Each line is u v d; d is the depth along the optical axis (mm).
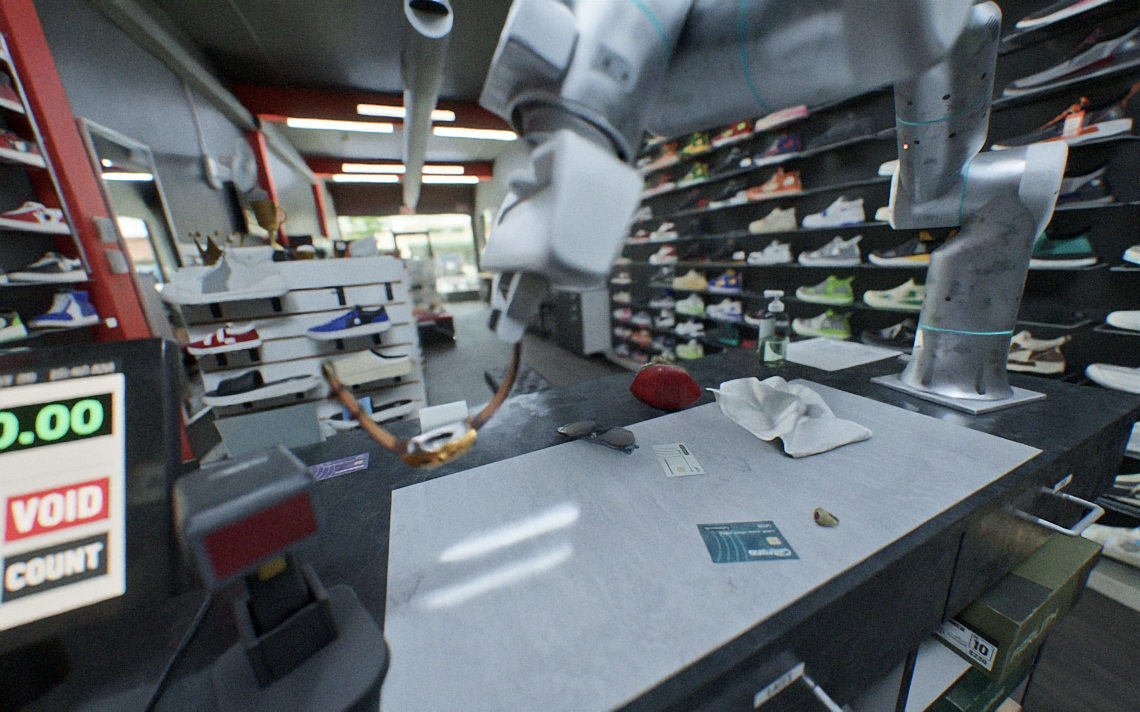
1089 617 1298
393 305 1337
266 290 1106
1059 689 1104
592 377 4047
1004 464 493
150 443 271
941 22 200
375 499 507
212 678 281
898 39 199
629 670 280
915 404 683
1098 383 1369
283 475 243
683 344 3480
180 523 207
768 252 2364
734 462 535
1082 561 665
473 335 6598
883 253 1801
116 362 277
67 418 260
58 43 1989
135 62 2614
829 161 2085
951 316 667
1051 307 1440
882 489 460
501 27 3619
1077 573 651
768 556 371
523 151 6685
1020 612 585
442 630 320
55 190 1731
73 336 1786
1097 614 1306
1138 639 1221
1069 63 1232
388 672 290
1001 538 492
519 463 567
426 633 318
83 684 288
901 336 1785
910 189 660
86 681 290
